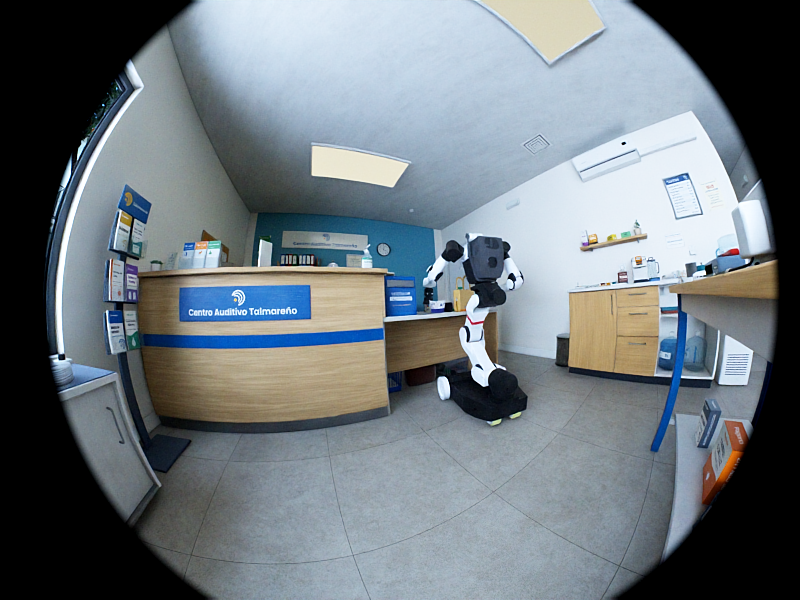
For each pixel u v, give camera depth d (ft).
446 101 3.939
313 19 1.095
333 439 3.125
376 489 1.961
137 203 1.084
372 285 4.157
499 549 0.832
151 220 1.841
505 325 9.520
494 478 1.992
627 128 2.703
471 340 4.982
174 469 0.882
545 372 5.740
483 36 1.748
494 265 4.116
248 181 6.069
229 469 1.568
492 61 2.408
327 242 10.715
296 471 2.069
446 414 4.120
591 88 2.105
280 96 2.904
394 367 5.468
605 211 4.724
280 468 2.034
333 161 6.181
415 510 1.587
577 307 5.005
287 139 4.609
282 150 5.041
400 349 5.592
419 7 1.170
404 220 12.612
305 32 1.354
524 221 8.183
